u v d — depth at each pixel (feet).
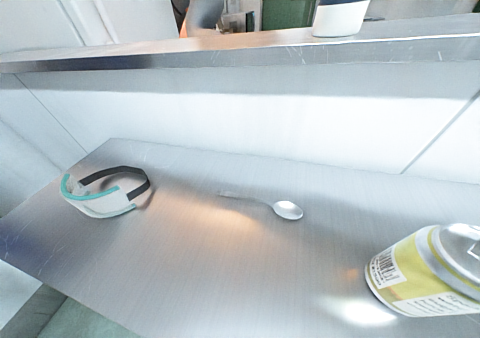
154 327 0.692
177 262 0.862
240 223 0.978
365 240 0.846
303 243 0.865
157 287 0.792
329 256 0.811
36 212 1.192
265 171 1.250
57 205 1.219
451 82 0.772
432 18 0.873
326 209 0.986
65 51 1.529
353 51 0.718
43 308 3.421
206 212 1.053
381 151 1.099
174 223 1.021
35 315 3.314
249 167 1.297
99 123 1.825
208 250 0.888
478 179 1.038
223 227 0.971
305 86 0.965
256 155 1.459
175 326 0.688
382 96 0.888
